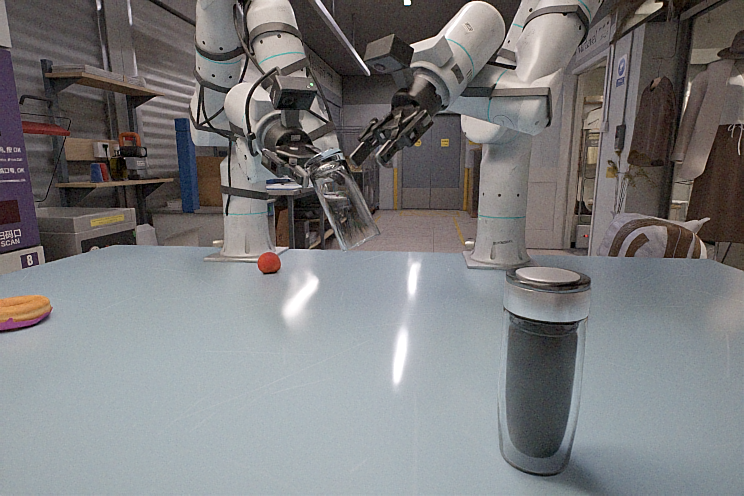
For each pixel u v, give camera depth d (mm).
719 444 429
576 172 5459
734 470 393
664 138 2968
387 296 899
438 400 509
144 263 1196
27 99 2225
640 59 3517
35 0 2244
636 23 3796
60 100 2420
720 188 3007
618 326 733
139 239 2710
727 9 3166
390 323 750
